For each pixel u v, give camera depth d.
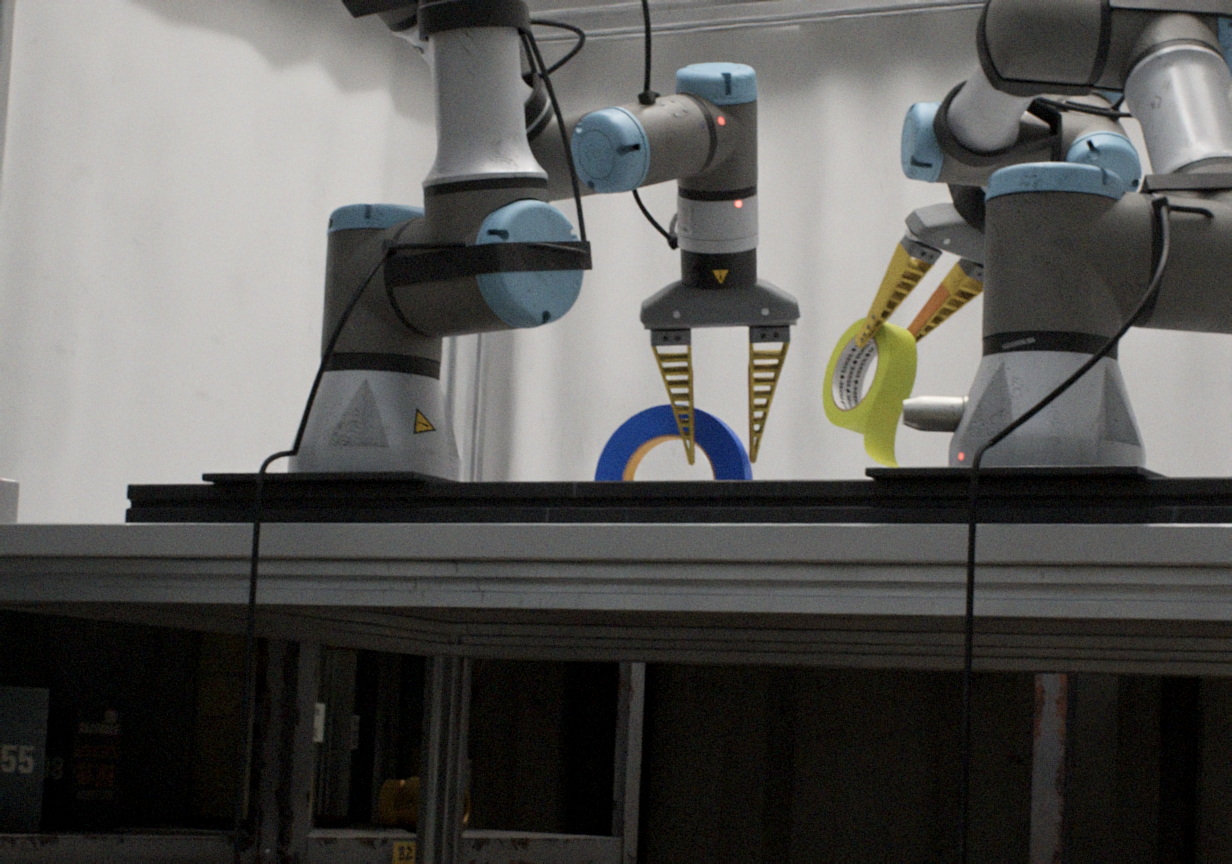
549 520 1.978
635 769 3.537
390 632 2.776
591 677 4.242
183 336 2.569
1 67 2.275
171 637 3.470
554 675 4.252
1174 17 2.055
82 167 2.444
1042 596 1.813
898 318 2.746
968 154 2.226
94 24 2.462
